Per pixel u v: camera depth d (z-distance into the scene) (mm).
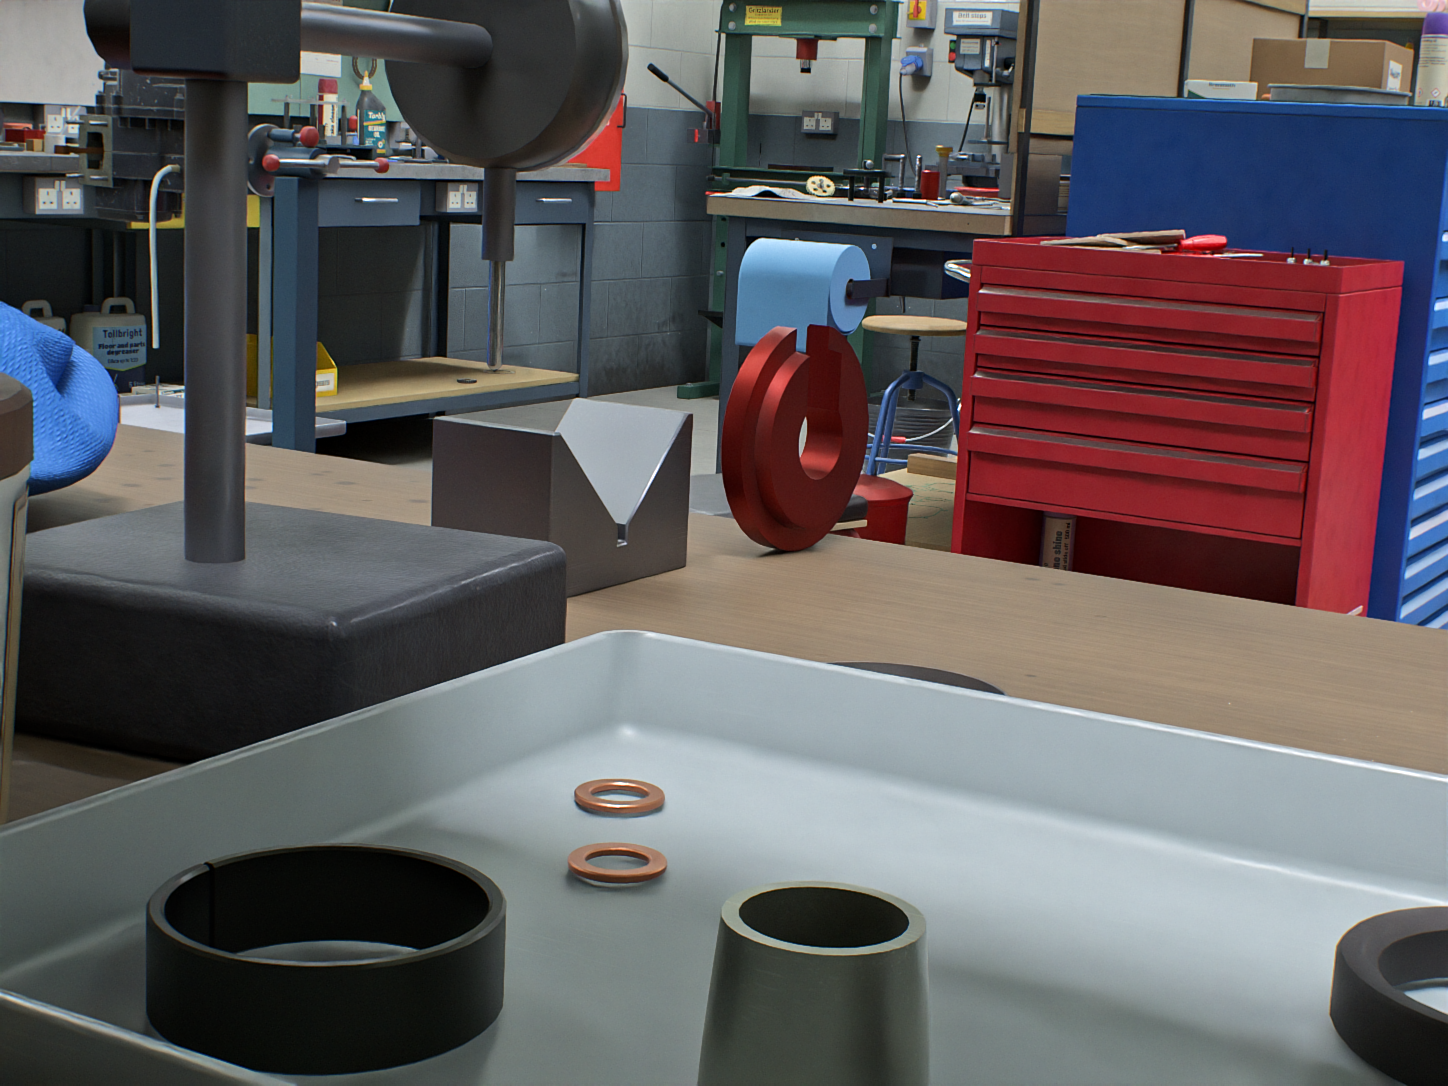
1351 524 3743
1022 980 313
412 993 270
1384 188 3844
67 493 683
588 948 317
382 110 6840
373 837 359
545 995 299
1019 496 3823
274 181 3381
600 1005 297
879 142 8145
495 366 524
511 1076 273
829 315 4186
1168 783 373
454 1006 276
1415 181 3814
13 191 5057
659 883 346
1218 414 3585
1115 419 3709
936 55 8315
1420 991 317
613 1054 281
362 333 7161
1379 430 3818
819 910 270
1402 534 3911
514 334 7882
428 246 7391
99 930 308
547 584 457
